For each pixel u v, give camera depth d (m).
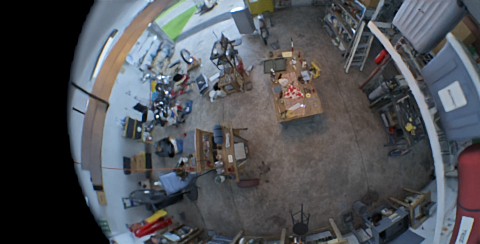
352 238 1.550
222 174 1.668
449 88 0.320
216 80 3.187
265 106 2.856
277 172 2.346
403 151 1.980
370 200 2.023
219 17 4.696
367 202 2.013
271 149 2.515
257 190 2.206
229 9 4.960
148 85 2.830
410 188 1.979
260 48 3.550
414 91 0.498
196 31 4.444
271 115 2.777
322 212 2.012
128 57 1.603
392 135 2.276
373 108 2.778
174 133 2.632
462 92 0.240
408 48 2.450
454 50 0.230
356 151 2.443
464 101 0.233
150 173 2.098
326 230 1.671
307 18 4.139
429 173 2.021
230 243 1.298
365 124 2.645
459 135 0.270
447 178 1.435
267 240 1.597
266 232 1.843
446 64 0.305
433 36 0.355
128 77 1.764
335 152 2.459
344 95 2.913
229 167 1.635
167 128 2.684
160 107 2.318
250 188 2.218
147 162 2.049
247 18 3.110
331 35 3.505
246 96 2.963
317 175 2.307
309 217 1.981
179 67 3.565
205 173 2.098
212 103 2.927
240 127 2.691
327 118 2.723
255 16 4.360
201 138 1.862
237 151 2.274
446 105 0.355
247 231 1.830
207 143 2.043
